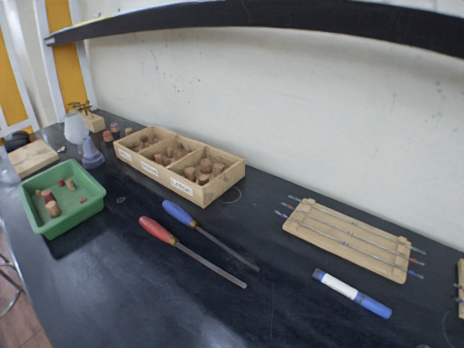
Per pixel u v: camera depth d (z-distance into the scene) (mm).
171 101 752
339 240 409
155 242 421
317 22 228
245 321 305
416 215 437
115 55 834
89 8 805
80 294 321
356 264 377
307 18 232
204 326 298
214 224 462
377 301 316
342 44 387
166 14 341
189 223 463
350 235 417
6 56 893
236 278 355
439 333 257
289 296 336
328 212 470
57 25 774
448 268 347
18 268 343
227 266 383
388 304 309
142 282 351
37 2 667
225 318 308
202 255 401
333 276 361
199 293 341
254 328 296
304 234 424
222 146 705
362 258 373
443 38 162
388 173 443
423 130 365
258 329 295
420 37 175
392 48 338
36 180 513
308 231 429
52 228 395
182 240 427
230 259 395
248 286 352
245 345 276
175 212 460
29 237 406
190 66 634
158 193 538
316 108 480
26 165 604
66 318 285
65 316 287
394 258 367
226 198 527
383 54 352
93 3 774
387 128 407
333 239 411
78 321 284
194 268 378
